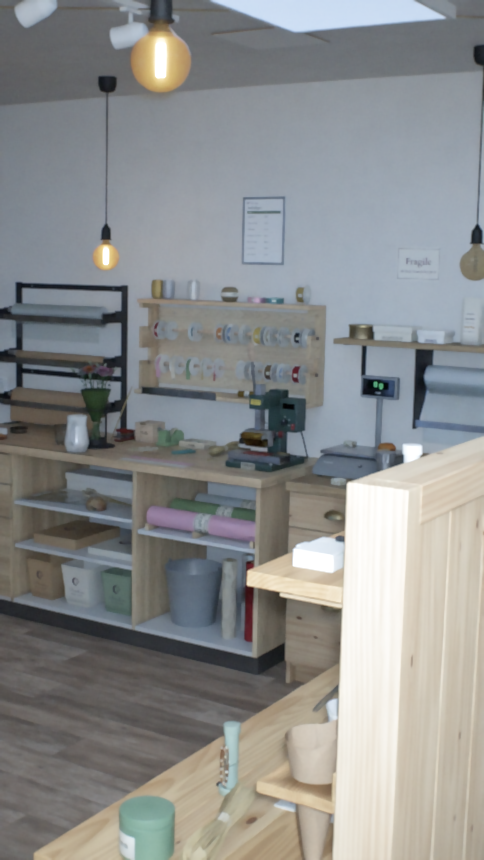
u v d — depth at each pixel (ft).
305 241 17.485
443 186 16.229
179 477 18.110
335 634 15.714
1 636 18.003
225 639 16.921
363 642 4.495
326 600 4.566
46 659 17.017
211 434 18.784
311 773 4.884
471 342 15.794
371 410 17.216
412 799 4.790
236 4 11.476
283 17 12.041
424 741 4.844
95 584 18.340
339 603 4.691
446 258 16.327
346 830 4.632
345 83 16.843
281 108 17.447
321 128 17.131
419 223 16.482
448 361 16.484
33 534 19.017
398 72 16.062
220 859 5.576
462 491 4.832
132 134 18.956
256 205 17.849
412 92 16.313
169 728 14.595
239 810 5.889
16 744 13.985
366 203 16.884
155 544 17.713
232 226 18.137
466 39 13.581
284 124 17.451
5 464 18.418
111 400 19.800
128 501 18.631
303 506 15.758
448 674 5.018
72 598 18.446
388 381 16.556
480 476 5.011
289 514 15.890
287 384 17.876
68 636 18.090
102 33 13.733
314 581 4.604
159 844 5.507
